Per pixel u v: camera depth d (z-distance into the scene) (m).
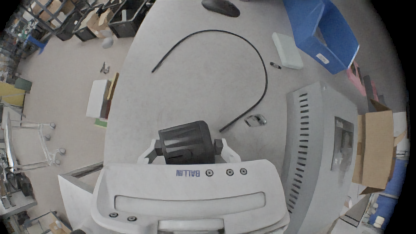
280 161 0.210
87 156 1.157
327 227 1.140
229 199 0.096
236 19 0.225
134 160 0.205
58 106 1.176
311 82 0.221
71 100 1.187
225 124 0.211
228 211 0.087
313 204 0.112
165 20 0.221
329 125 0.119
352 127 0.120
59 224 0.851
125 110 0.209
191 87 0.213
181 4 0.225
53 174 1.113
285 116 0.215
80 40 1.240
